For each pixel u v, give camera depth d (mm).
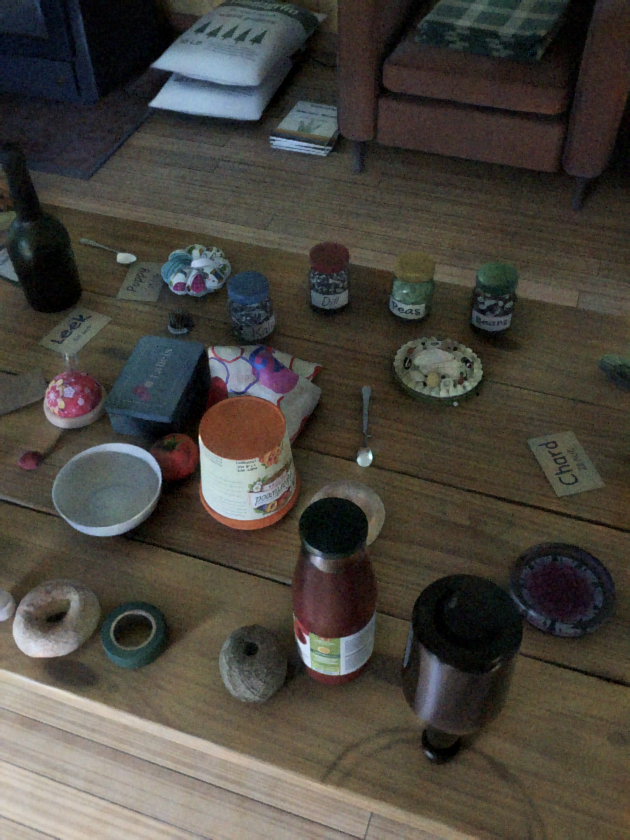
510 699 812
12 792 1485
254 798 1470
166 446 981
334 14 3329
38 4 2813
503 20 2446
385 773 767
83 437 1049
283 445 896
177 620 876
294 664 841
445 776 765
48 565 924
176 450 971
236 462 873
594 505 966
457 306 1206
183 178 2819
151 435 1036
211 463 891
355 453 1024
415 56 2452
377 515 931
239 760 792
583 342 1150
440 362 1092
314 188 2765
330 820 1443
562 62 2412
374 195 2731
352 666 793
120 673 837
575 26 2559
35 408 1084
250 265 1279
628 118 3037
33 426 1063
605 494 976
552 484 985
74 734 1554
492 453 1021
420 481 993
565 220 2618
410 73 2443
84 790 1485
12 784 1494
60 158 2897
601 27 2209
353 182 2783
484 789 756
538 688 819
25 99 3189
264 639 793
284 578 907
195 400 1089
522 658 841
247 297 1096
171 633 866
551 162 2522
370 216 2652
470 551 927
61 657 850
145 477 983
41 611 863
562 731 791
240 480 891
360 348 1150
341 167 2847
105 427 1060
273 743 788
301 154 2909
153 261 1290
